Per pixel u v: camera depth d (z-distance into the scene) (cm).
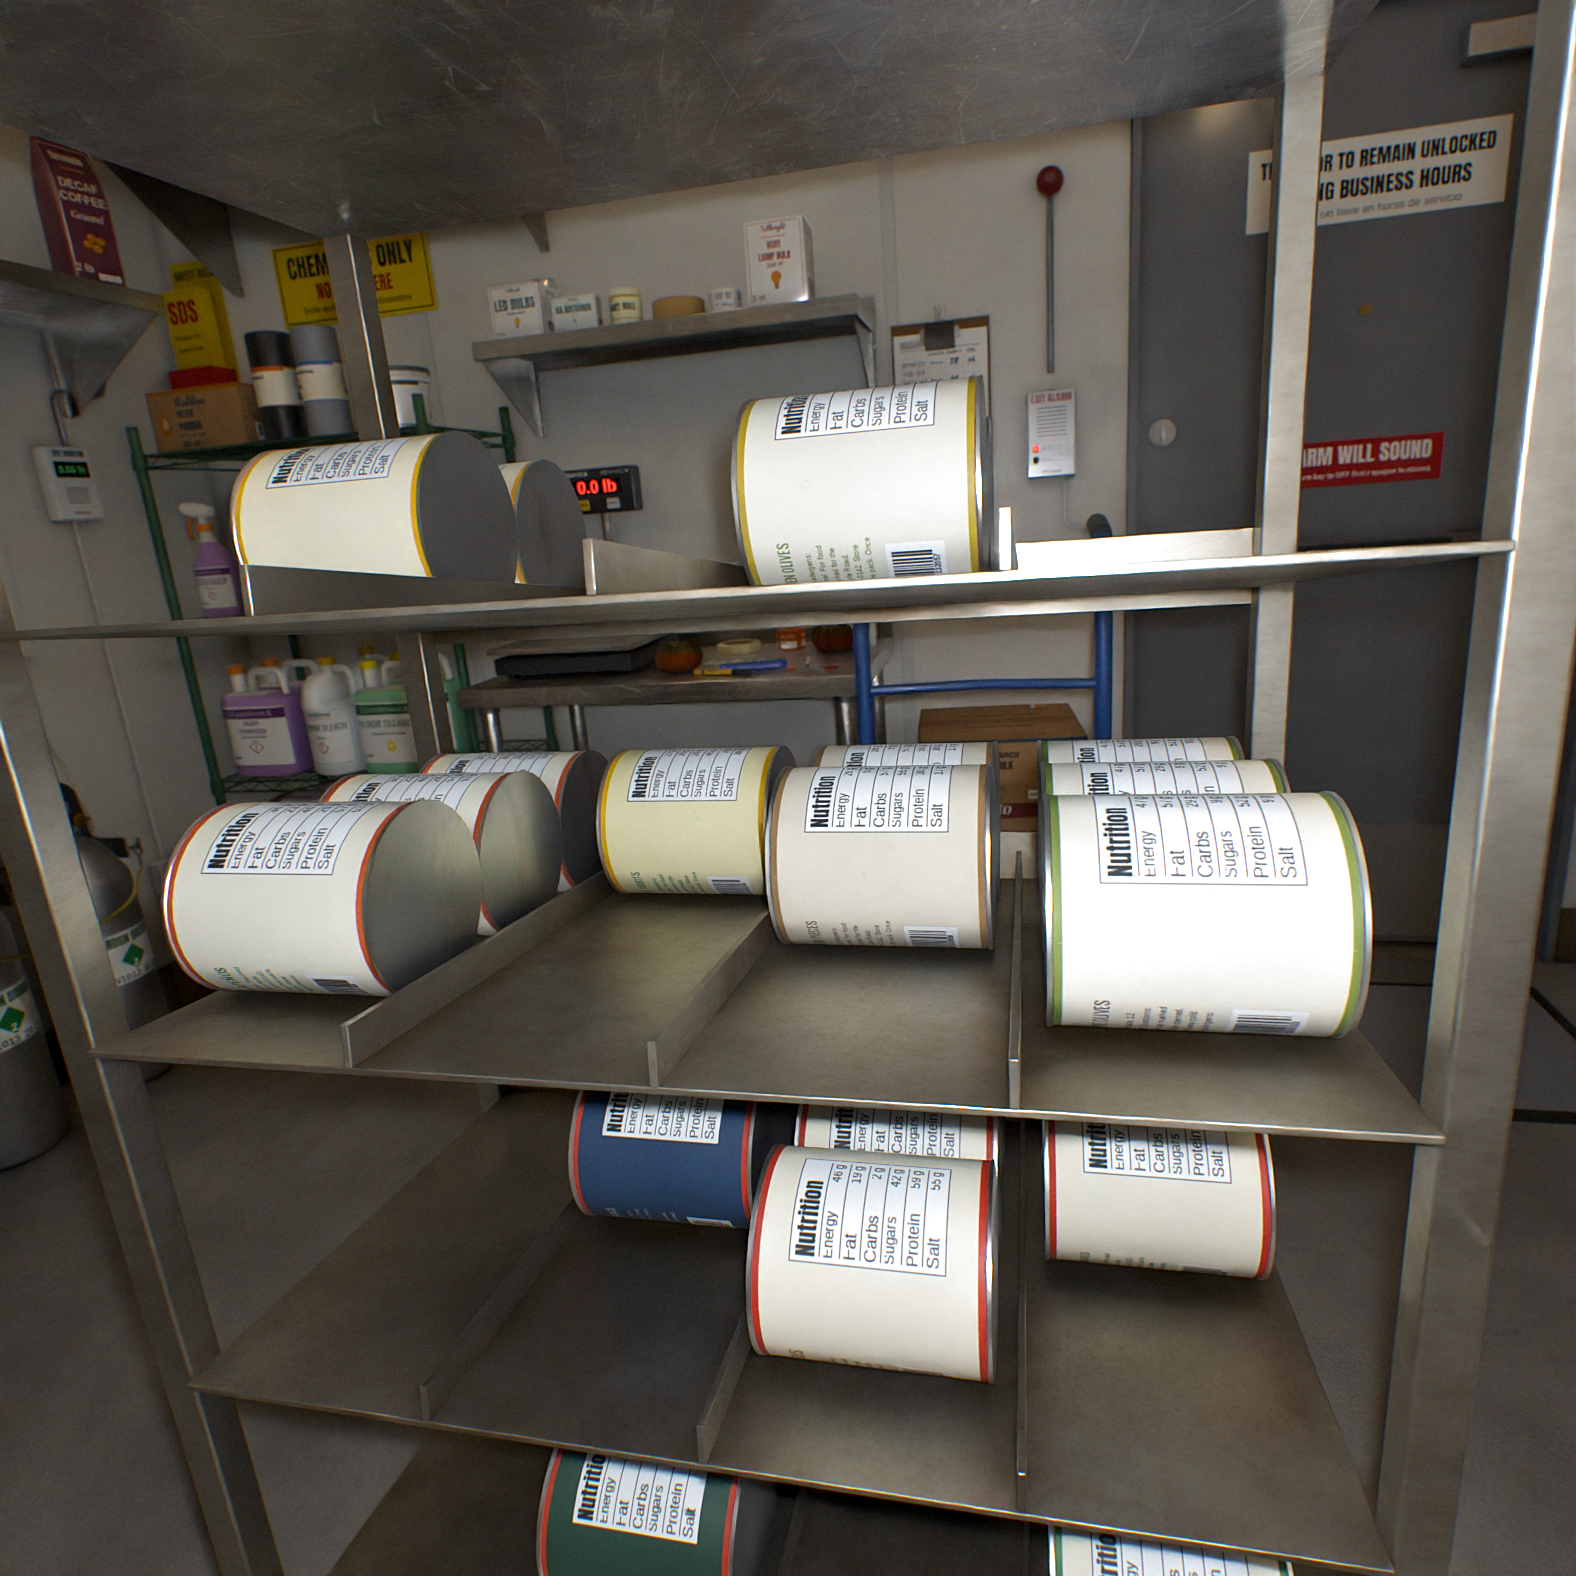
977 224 225.0
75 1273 175.3
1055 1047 64.3
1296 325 84.9
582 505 250.0
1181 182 219.9
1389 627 235.4
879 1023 69.6
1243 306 223.8
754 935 83.2
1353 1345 140.9
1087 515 236.9
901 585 49.6
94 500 245.3
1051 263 222.6
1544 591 44.1
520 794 93.5
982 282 228.0
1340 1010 58.4
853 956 84.0
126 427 238.6
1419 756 241.8
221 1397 83.1
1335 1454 67.8
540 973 83.6
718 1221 92.8
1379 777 245.2
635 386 251.9
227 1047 71.0
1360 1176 174.1
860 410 71.6
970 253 226.9
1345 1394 133.6
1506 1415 129.0
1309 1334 143.3
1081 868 60.7
